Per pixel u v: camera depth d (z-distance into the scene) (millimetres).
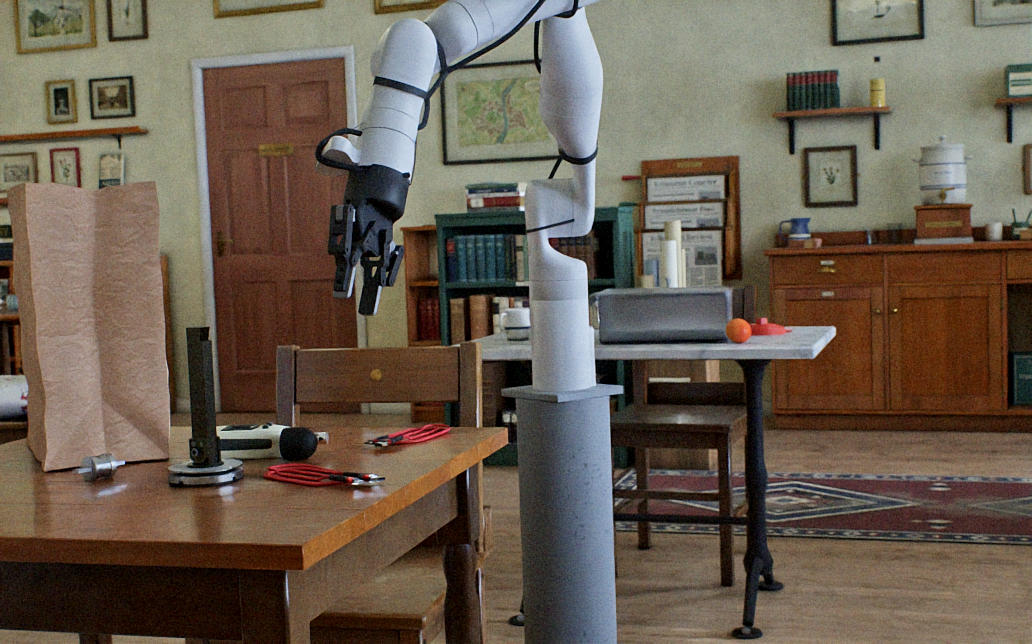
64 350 1643
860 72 6649
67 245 1638
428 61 1640
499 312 5732
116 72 7955
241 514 1342
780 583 3697
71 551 1261
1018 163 6461
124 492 1486
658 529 4432
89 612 1320
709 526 4448
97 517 1354
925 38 6542
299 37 7570
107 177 7975
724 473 3698
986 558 3921
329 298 7660
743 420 3819
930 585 3657
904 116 6603
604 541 2090
